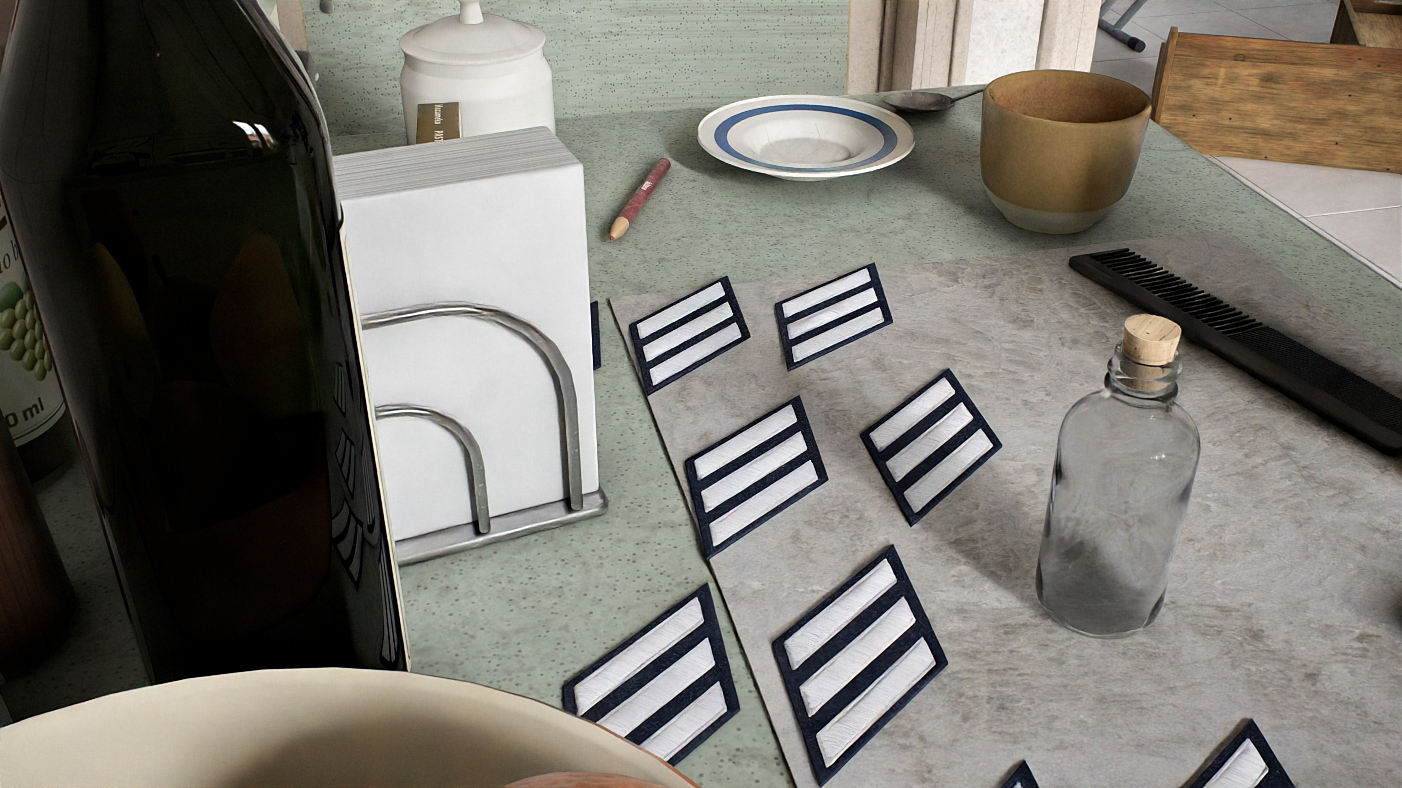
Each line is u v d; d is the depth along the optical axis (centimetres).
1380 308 60.0
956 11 167.4
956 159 74.7
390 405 42.2
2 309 44.4
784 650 40.7
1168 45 265.9
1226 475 48.8
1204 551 45.0
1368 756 37.4
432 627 41.9
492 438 44.4
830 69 97.8
